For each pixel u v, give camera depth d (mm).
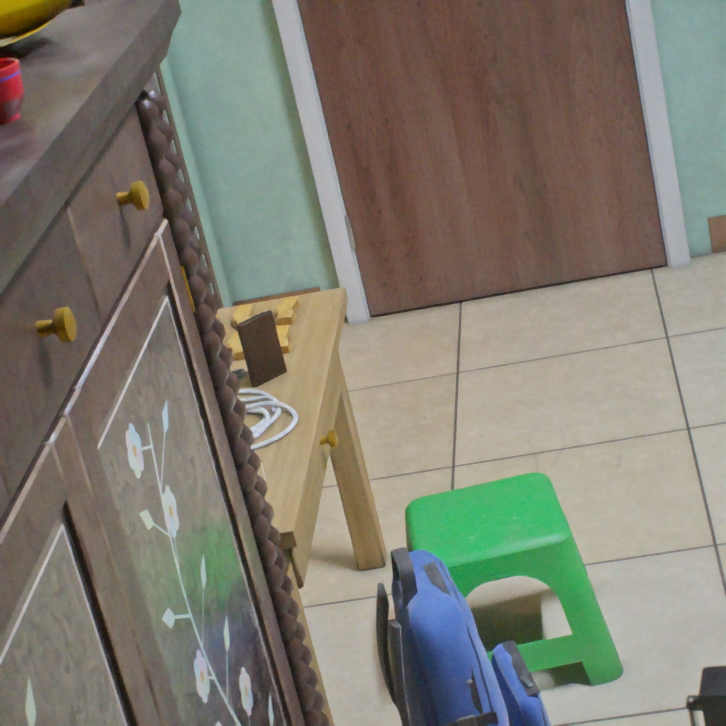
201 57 4539
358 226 4645
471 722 2576
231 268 4763
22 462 1424
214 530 2030
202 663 1881
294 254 4735
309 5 4423
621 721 2868
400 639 2575
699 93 4488
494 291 4691
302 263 4744
